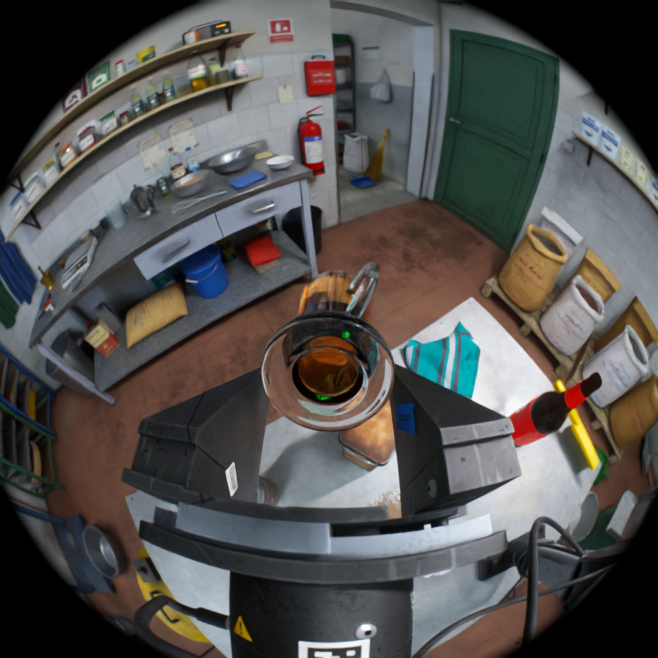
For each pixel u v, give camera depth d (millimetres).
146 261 939
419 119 1793
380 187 2661
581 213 1085
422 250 2004
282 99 1114
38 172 387
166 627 471
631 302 828
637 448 809
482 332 622
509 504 384
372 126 2451
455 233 2150
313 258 1579
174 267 1629
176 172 1054
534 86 669
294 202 1189
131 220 1034
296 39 736
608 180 675
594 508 665
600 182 760
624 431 771
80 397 1371
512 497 392
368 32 1249
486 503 397
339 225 2221
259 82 942
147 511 395
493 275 1846
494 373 557
